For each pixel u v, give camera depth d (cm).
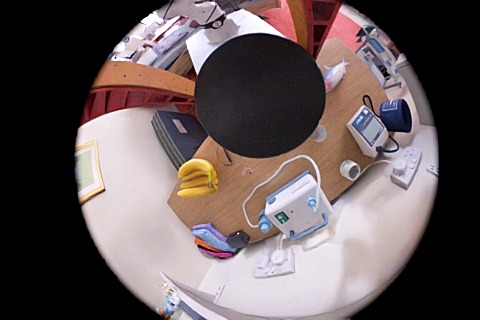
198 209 47.3
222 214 44.5
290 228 28.4
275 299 13.5
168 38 39.7
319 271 16.0
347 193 31.9
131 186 37.5
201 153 39.4
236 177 38.7
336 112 27.2
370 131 21.3
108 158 25.2
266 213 29.0
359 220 19.7
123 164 37.0
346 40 54.3
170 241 40.1
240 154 6.3
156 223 40.4
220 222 46.1
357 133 23.8
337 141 29.3
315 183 24.8
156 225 39.6
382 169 22.4
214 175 35.1
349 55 18.7
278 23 71.1
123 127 43.3
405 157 11.7
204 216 47.6
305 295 11.0
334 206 32.8
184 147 79.1
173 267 28.8
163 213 48.7
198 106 5.2
